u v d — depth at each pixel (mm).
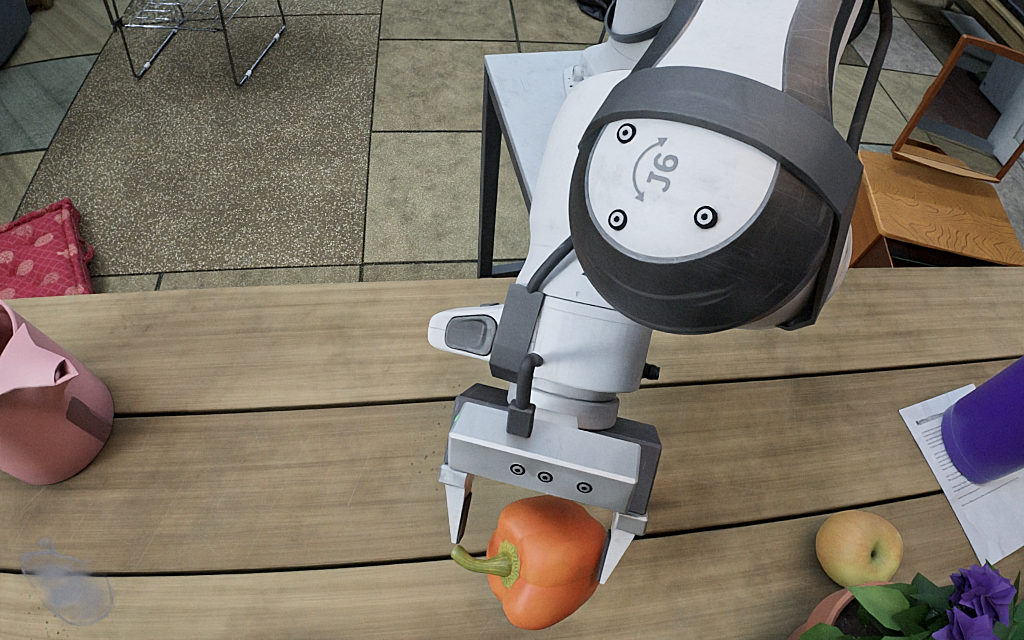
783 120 162
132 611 395
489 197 1202
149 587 406
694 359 571
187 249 1640
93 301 530
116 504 435
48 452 400
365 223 1769
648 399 541
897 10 3088
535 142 836
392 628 415
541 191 310
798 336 601
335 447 484
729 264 172
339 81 2117
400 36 2314
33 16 2246
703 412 540
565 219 294
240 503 450
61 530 416
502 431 260
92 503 432
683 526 481
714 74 171
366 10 2400
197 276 1595
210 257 1633
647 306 196
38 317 513
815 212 166
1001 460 482
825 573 470
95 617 388
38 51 2098
